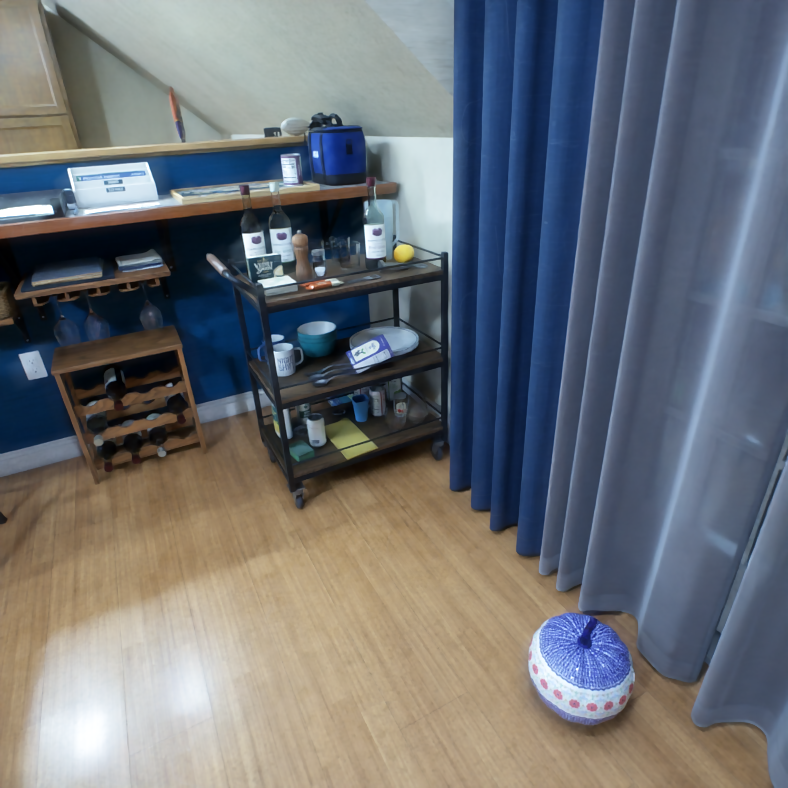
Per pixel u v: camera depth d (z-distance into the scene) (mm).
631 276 1129
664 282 1039
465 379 1761
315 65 1859
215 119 4210
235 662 1400
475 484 1822
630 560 1376
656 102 974
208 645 1449
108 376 2123
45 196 1869
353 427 2110
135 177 1905
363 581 1630
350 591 1597
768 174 812
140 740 1227
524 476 1540
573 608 1507
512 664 1362
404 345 2010
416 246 1948
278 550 1763
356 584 1620
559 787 1106
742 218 918
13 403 2130
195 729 1246
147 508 1985
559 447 1379
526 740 1194
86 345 2101
